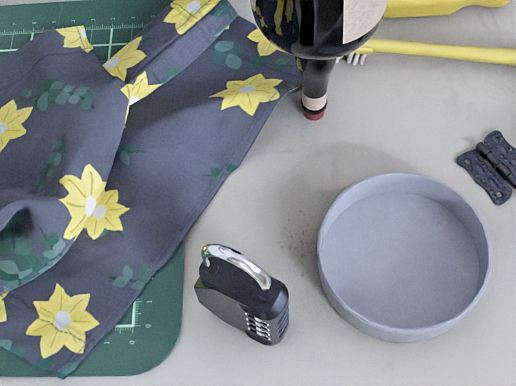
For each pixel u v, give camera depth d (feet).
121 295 1.221
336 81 1.413
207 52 1.438
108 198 1.301
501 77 1.405
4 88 1.416
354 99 1.394
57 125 1.295
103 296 1.221
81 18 1.496
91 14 1.499
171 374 1.177
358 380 1.162
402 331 1.122
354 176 1.322
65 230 1.197
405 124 1.366
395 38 1.454
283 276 1.243
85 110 1.290
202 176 1.320
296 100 1.397
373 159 1.335
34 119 1.339
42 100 1.348
